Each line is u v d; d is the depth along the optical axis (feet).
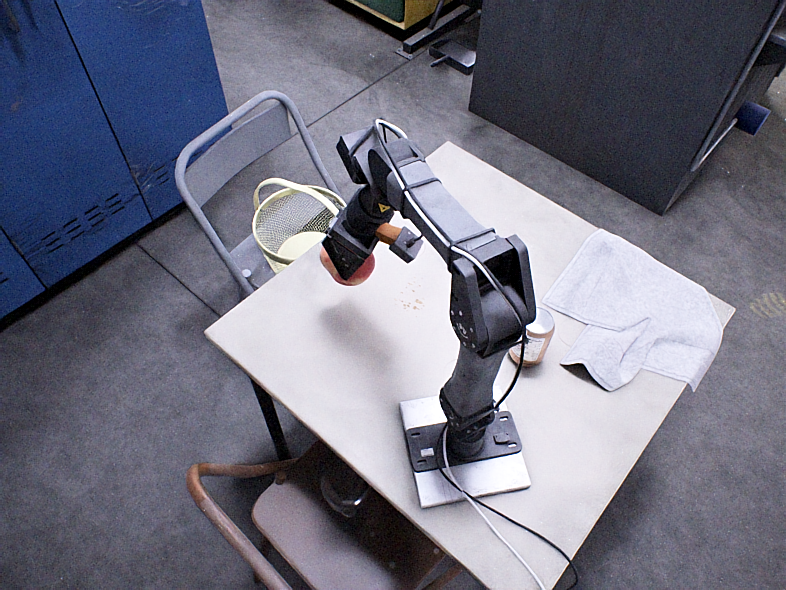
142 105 6.233
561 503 3.266
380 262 4.193
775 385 6.490
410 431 3.393
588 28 6.973
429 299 4.024
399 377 3.678
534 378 3.705
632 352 3.771
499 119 8.735
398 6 9.536
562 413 3.575
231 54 9.663
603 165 8.008
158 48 6.016
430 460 3.299
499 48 7.975
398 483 3.300
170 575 5.208
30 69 5.197
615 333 3.848
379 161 2.647
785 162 8.595
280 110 5.217
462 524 3.185
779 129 9.022
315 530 4.037
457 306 2.333
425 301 4.013
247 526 5.465
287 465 4.304
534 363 3.674
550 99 7.929
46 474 5.677
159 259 7.206
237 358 3.717
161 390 6.216
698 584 5.308
